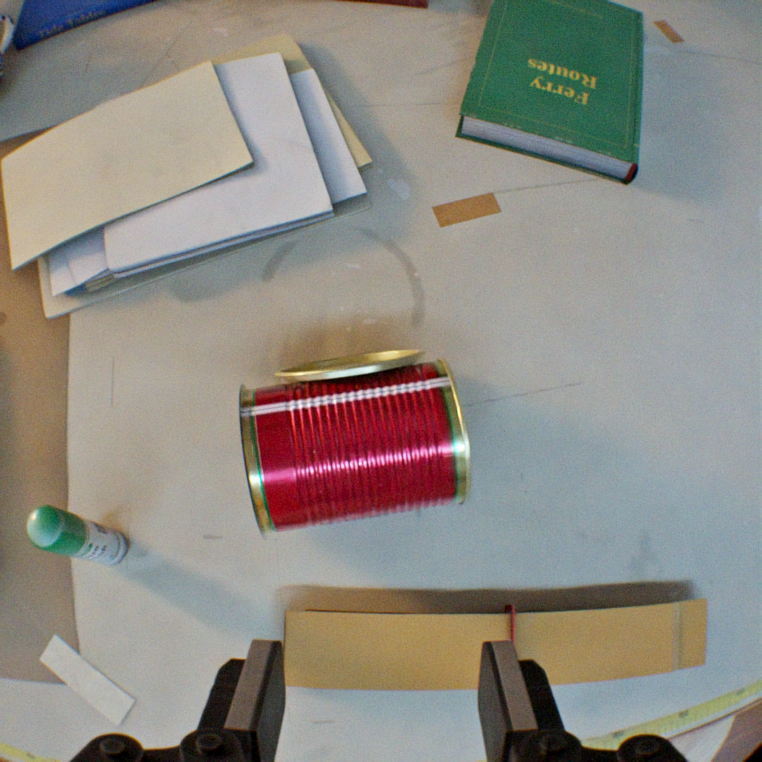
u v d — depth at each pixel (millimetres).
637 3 597
